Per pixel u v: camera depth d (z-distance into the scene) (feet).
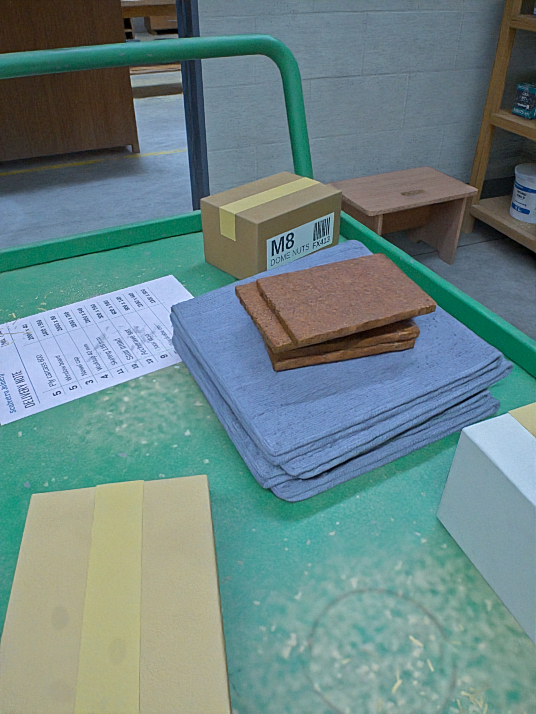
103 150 11.841
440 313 1.449
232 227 1.866
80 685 0.670
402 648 0.947
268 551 1.103
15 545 1.110
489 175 8.823
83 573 0.795
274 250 1.883
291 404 1.236
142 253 2.144
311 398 1.250
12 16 9.450
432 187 7.096
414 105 7.607
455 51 7.366
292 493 1.173
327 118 7.243
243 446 1.246
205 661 0.696
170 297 1.877
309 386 1.282
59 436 1.358
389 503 1.197
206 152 6.886
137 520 0.868
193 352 1.427
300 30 6.474
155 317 1.780
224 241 1.936
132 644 0.712
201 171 7.046
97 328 1.731
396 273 1.384
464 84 7.708
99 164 11.091
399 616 0.994
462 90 7.751
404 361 1.336
